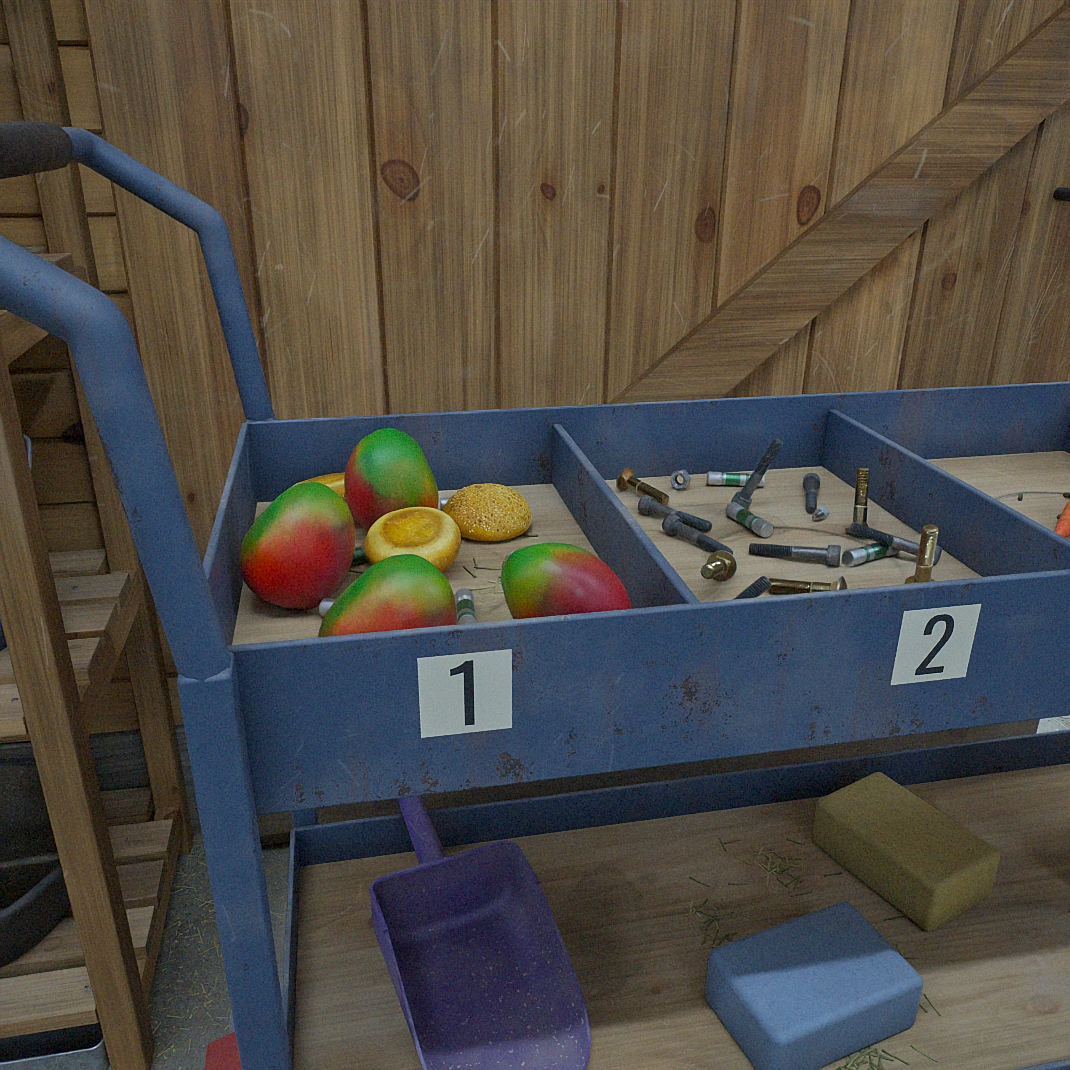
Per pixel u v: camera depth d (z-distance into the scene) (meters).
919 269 1.221
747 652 0.534
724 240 1.154
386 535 0.698
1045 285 1.265
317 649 0.479
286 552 0.628
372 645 0.484
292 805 0.513
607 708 0.530
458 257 1.099
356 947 0.924
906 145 1.143
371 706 0.498
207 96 0.985
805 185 1.147
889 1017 0.818
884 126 1.138
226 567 0.622
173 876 1.258
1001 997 0.876
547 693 0.518
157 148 0.994
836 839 1.023
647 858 1.039
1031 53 1.121
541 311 1.143
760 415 0.922
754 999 0.799
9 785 1.246
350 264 1.078
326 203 1.048
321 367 1.117
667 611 0.512
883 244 1.178
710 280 1.170
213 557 0.572
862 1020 0.801
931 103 1.138
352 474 0.745
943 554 0.761
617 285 1.149
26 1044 1.081
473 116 1.043
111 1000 0.998
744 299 1.170
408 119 1.031
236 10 0.960
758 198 1.142
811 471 0.943
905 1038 0.836
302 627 0.643
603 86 1.057
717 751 0.558
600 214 1.112
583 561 0.549
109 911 0.953
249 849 0.489
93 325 0.376
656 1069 0.807
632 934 0.941
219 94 0.986
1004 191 1.201
